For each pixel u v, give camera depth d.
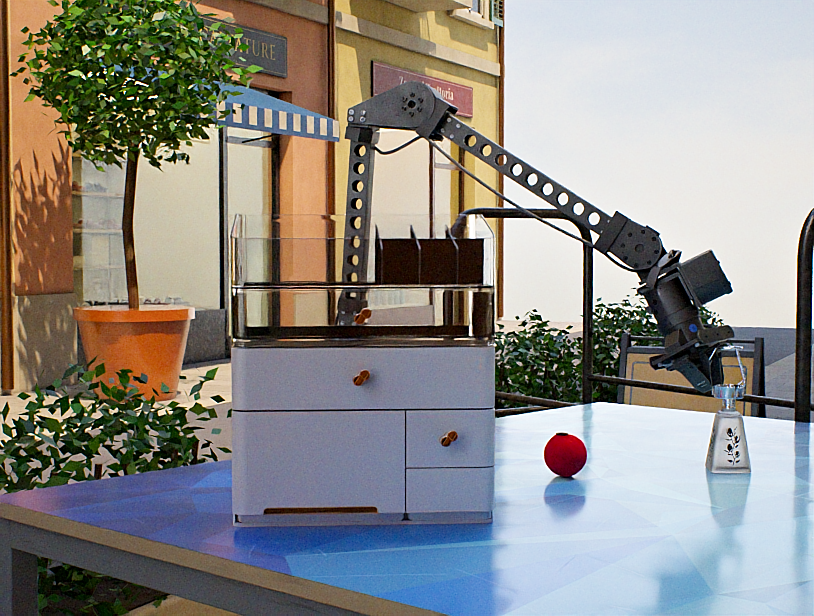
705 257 1.898
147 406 2.758
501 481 1.817
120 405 2.873
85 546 1.569
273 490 1.511
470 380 1.520
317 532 1.501
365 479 1.518
